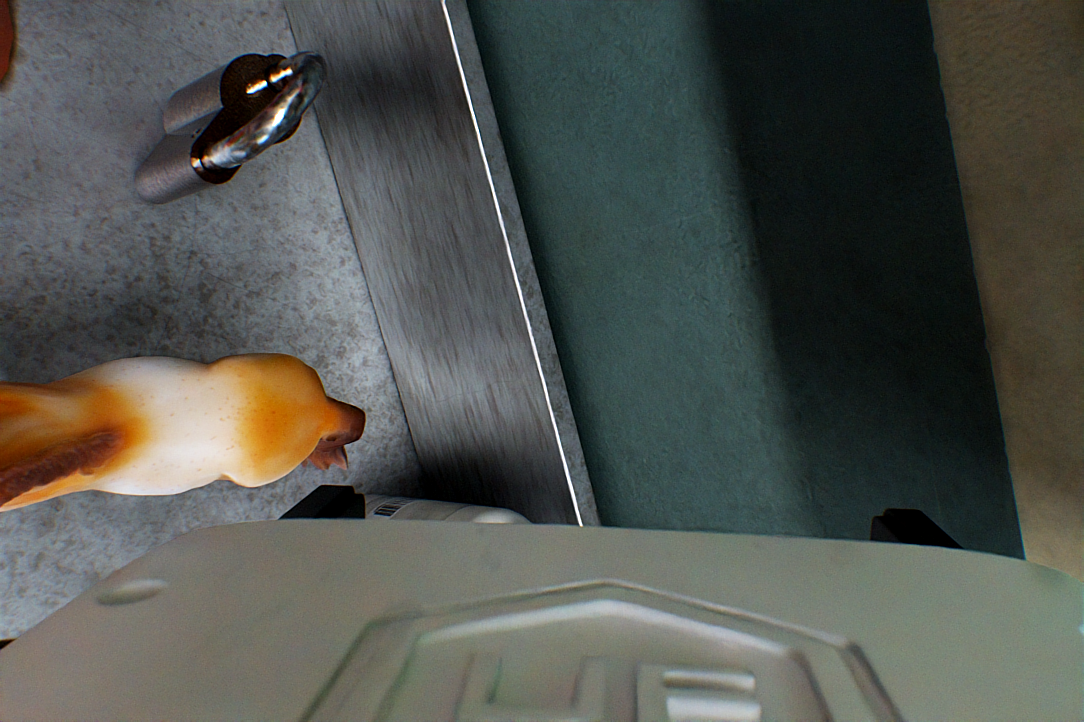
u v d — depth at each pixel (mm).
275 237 507
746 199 385
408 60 463
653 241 423
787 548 99
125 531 450
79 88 445
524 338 467
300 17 510
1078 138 298
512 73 449
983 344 338
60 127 438
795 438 403
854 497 393
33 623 422
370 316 544
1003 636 79
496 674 68
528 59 440
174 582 88
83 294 442
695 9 375
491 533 101
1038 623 83
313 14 502
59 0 440
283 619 78
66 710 64
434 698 66
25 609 420
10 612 417
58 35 439
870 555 98
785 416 403
